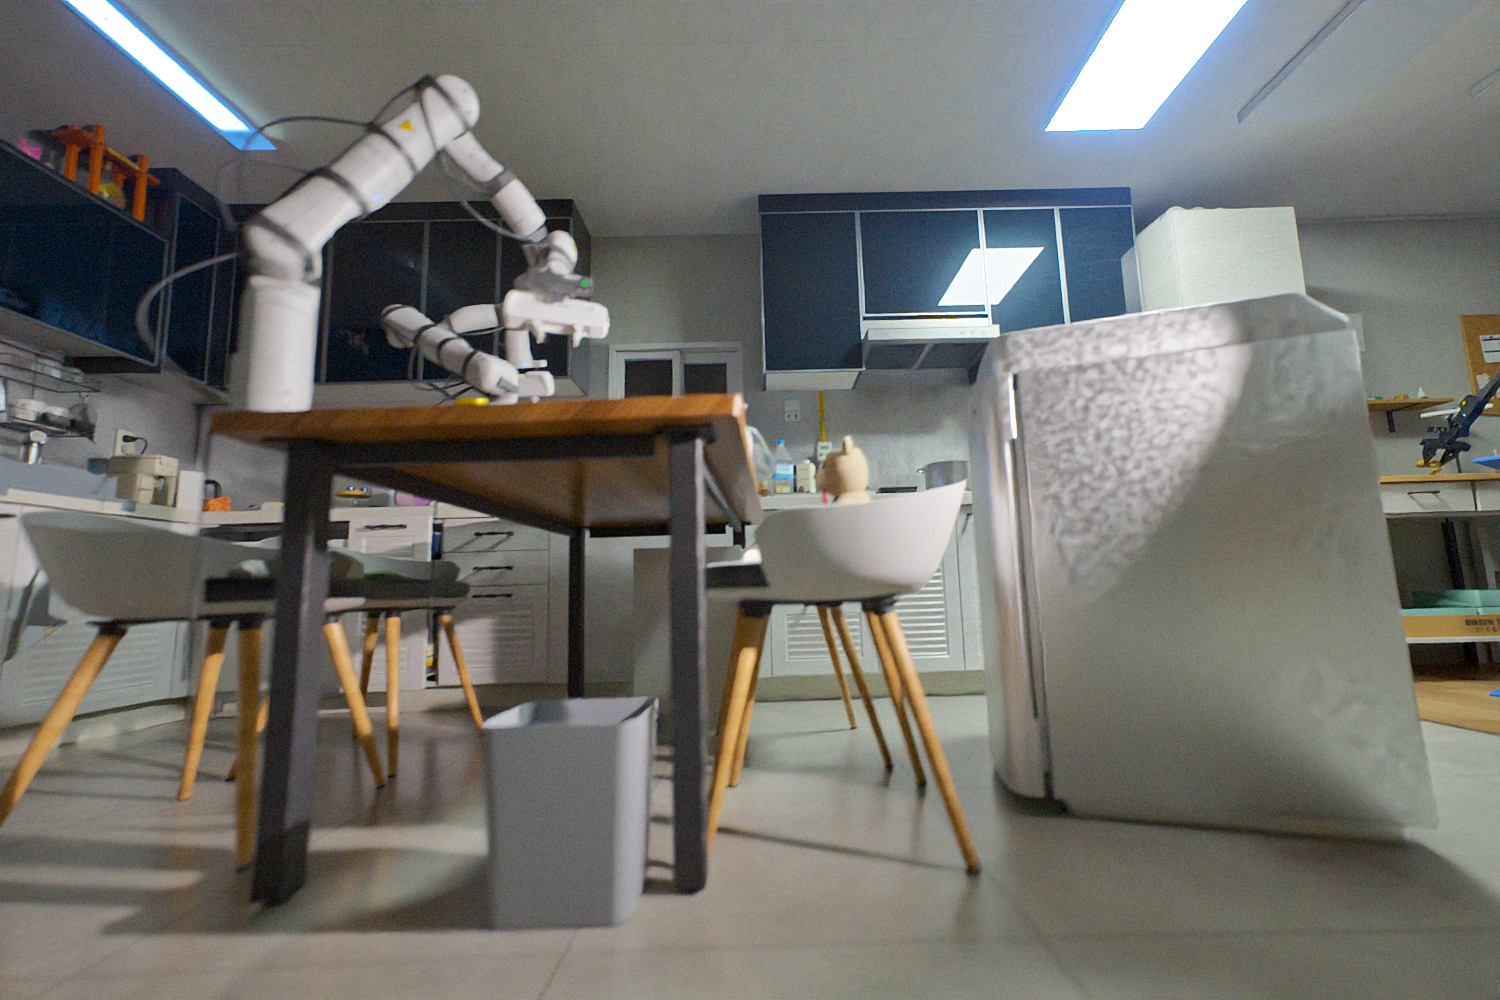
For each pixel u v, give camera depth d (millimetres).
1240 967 731
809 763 1628
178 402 3120
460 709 2550
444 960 784
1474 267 3415
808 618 2567
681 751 954
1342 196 3240
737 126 2613
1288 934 796
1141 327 1252
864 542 1044
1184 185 3096
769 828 1187
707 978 730
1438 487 2663
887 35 2204
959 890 924
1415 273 3408
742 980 725
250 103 2436
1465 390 3324
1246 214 2850
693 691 965
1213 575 1153
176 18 2087
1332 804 1063
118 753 1985
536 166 2819
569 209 3045
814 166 2875
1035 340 1314
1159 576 1180
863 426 3263
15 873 1099
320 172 1046
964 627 2562
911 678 1077
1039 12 2138
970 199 3073
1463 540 3219
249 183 2890
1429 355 3348
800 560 1055
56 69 2271
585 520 2213
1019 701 1236
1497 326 3361
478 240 3017
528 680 2519
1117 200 3080
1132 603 1189
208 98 2392
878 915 860
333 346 2940
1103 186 3082
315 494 1023
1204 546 1162
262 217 989
